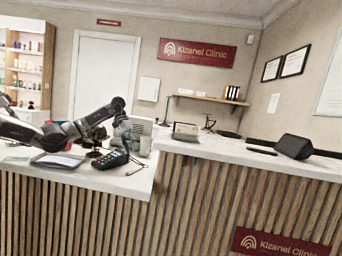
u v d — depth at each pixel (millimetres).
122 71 2802
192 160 723
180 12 2510
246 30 2496
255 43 2506
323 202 682
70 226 831
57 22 2820
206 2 2238
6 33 2701
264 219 722
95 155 899
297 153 618
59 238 860
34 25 2622
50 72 2890
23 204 847
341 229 674
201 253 775
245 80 2596
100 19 2725
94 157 887
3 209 867
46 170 687
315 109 1339
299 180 678
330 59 1283
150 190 658
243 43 2525
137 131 1120
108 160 792
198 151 554
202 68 2646
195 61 2610
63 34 2837
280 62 1889
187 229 772
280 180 677
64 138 694
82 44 2818
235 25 2492
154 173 819
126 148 831
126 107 2880
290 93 1664
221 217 728
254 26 2463
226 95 2467
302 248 701
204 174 710
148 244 792
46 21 2620
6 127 556
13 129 572
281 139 737
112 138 1147
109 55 2790
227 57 2546
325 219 676
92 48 2808
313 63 1448
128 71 2790
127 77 2806
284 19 1987
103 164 762
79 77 2907
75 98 2971
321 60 1373
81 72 2890
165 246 799
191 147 568
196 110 2751
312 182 662
